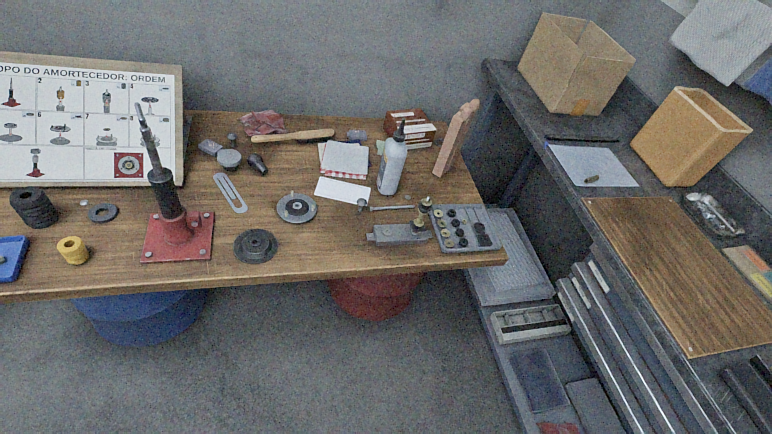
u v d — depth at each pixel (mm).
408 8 1222
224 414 1277
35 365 1248
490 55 1416
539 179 1802
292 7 1143
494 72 1302
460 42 1351
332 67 1317
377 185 1219
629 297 859
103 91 1018
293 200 1098
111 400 1232
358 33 1247
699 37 1011
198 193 1061
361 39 1265
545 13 1227
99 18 1054
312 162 1237
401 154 1100
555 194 1702
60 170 975
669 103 1053
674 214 992
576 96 1169
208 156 1157
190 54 1179
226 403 1299
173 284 892
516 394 1360
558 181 1020
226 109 1346
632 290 815
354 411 1372
